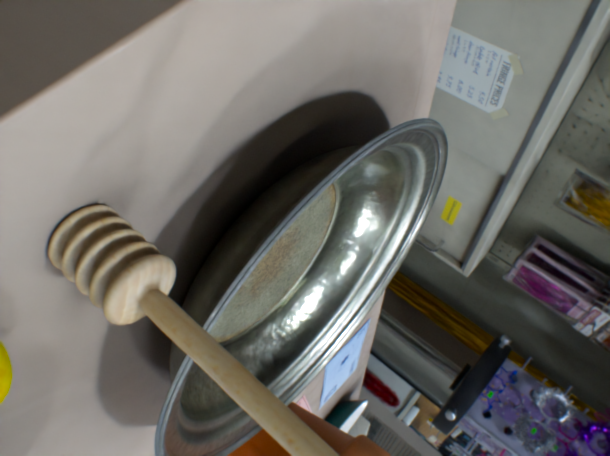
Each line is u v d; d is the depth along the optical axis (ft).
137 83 0.401
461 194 4.357
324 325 0.982
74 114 0.374
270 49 0.501
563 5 2.699
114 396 0.665
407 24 0.691
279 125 0.593
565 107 3.373
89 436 0.676
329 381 1.765
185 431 0.682
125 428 0.746
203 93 0.465
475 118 3.622
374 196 0.882
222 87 0.480
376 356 11.775
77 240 0.412
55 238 0.419
